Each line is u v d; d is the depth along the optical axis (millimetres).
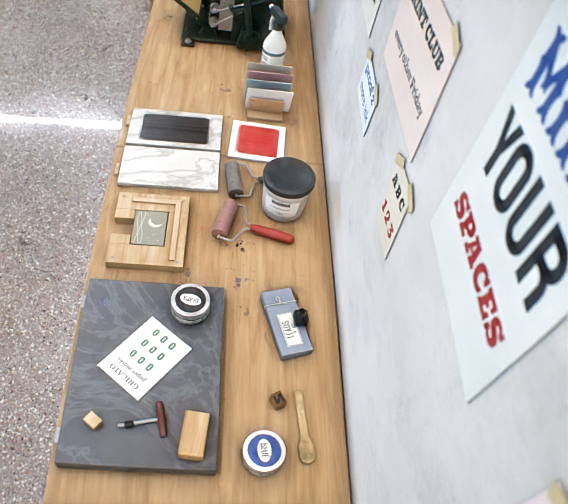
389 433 868
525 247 525
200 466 998
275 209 1363
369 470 949
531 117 526
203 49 1786
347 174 1277
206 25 1802
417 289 804
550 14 497
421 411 750
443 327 705
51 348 1908
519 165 544
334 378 1175
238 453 1052
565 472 436
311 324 1244
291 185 1324
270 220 1402
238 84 1703
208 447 1021
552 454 456
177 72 1696
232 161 1450
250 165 1504
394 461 834
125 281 1202
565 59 473
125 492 977
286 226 1398
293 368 1175
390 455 853
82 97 2681
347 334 1173
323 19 1726
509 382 538
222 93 1666
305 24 1965
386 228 958
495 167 593
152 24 1832
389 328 912
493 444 555
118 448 993
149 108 1580
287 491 1023
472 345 617
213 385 1095
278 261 1332
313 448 1074
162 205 1351
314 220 1424
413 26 881
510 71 575
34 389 1812
